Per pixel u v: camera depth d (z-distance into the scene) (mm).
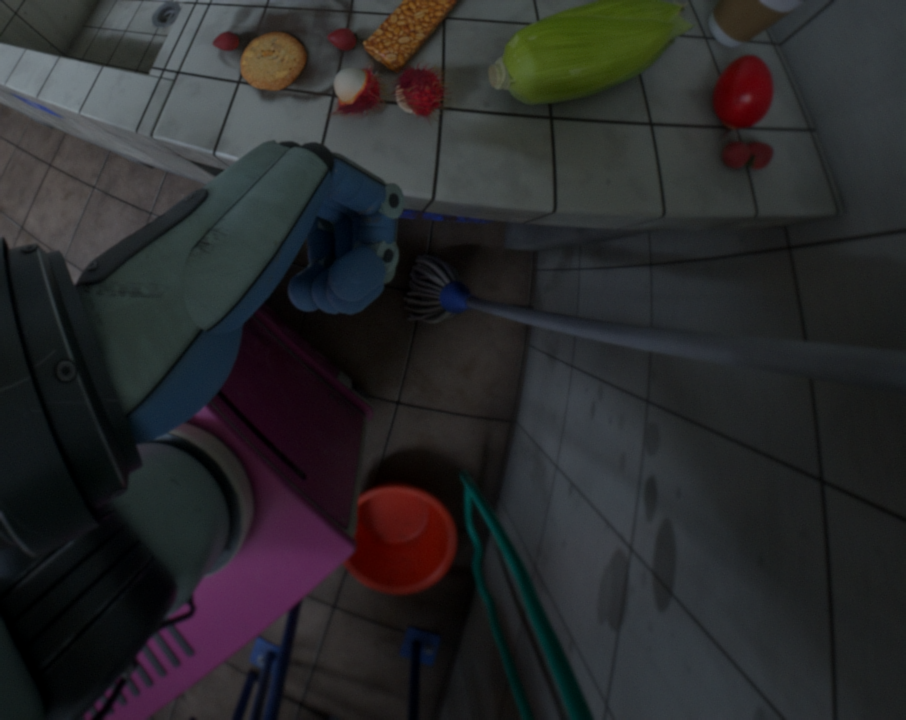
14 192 1301
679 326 228
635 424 215
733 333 155
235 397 363
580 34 226
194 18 440
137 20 870
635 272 350
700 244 245
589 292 452
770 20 161
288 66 351
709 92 201
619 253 406
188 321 57
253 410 355
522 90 242
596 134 229
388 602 284
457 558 320
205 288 61
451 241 827
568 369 414
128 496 180
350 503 242
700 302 213
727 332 162
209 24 427
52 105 439
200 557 143
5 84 477
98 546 114
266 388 430
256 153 104
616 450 218
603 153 218
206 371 52
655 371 231
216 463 242
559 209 209
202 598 151
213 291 61
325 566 165
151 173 1209
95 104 401
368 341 731
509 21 316
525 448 410
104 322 52
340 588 328
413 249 846
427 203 267
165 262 67
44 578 80
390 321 748
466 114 279
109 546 117
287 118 327
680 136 196
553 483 284
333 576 351
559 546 191
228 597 151
